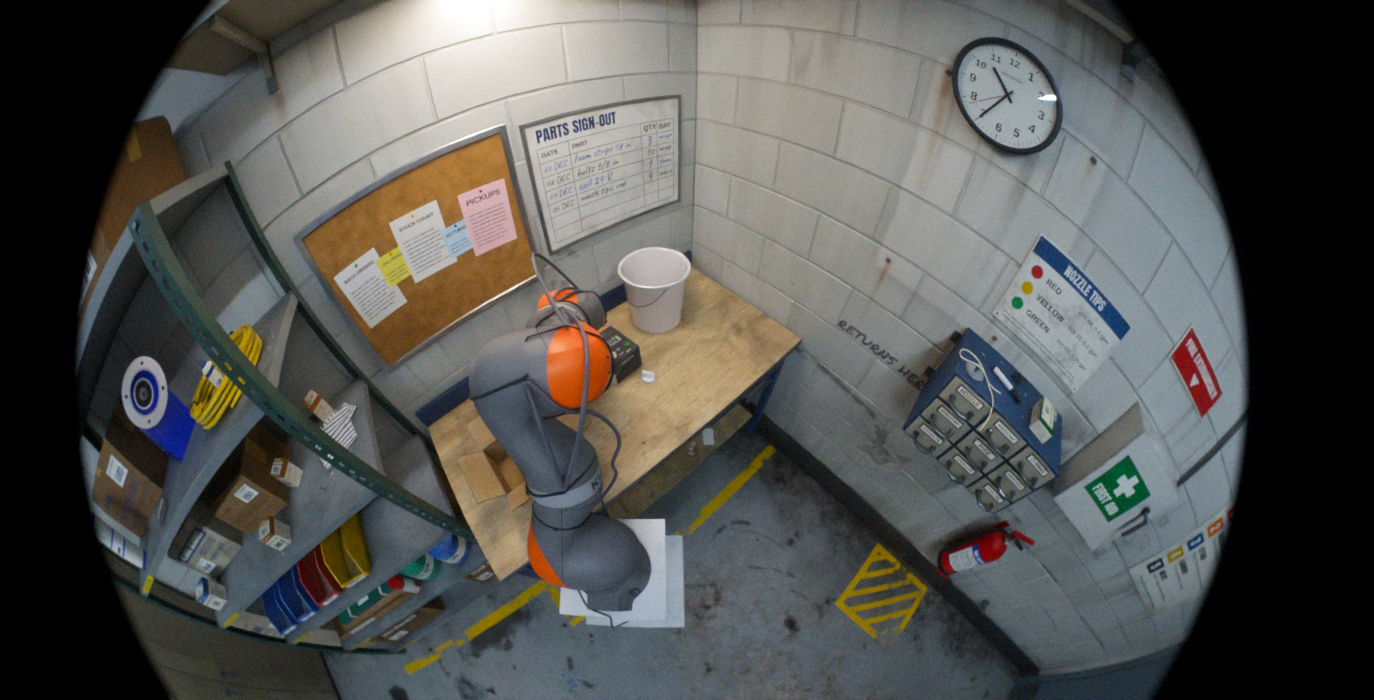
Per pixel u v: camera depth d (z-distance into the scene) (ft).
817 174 2.972
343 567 2.387
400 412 3.315
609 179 3.502
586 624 4.640
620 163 3.442
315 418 2.324
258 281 1.364
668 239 4.864
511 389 1.425
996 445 1.984
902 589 4.561
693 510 5.900
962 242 2.124
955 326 2.598
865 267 3.183
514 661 4.110
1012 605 2.723
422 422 3.686
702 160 4.042
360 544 2.589
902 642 3.910
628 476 3.374
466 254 2.903
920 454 3.722
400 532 2.856
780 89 2.584
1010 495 1.913
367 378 2.756
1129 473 0.803
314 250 1.695
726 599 4.887
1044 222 1.318
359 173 1.682
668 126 3.463
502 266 3.291
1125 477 0.849
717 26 2.441
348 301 2.203
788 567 5.149
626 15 2.114
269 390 1.036
